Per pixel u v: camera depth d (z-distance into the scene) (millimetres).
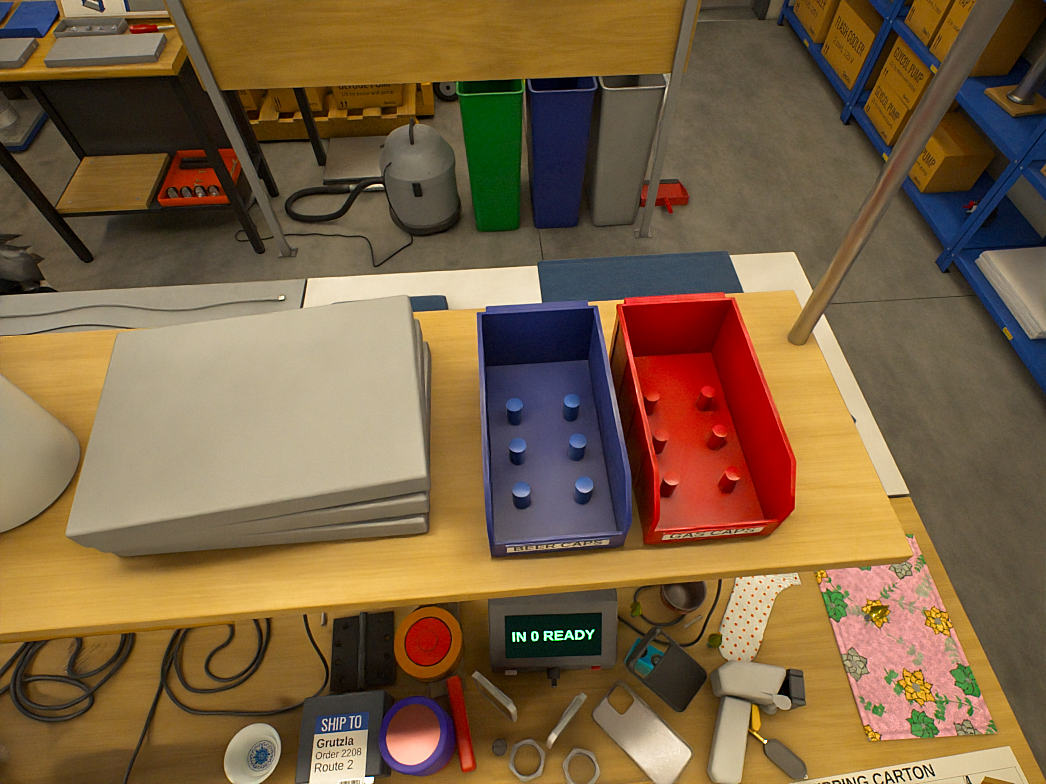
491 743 908
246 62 2084
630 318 516
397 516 449
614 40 2129
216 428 433
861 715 930
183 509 397
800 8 3902
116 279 2703
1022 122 2471
